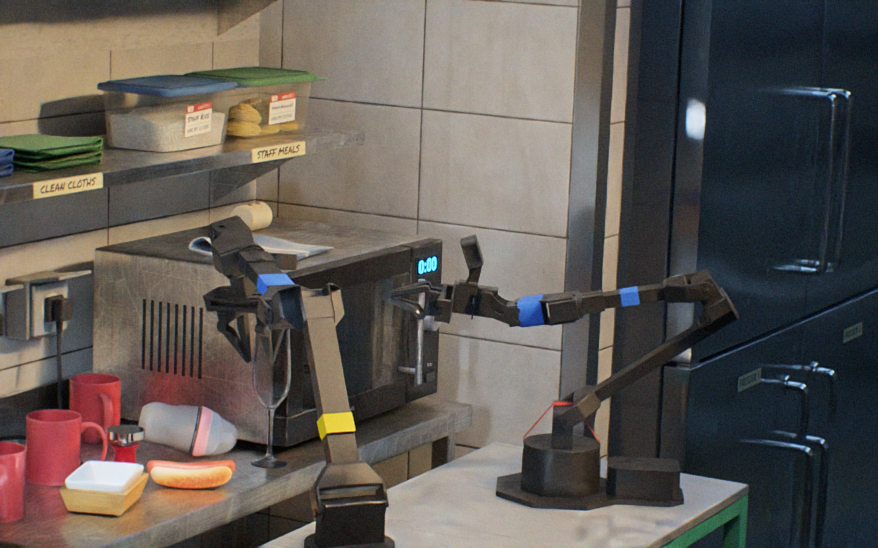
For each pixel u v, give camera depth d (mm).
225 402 3753
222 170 4237
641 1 4102
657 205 4334
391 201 4236
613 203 4104
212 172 4248
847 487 5235
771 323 4694
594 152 4021
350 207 4280
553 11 4027
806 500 4859
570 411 3690
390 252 3925
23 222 3794
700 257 4329
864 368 5245
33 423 3480
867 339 5241
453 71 4138
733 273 4480
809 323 4895
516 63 4075
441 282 4206
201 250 3806
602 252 4083
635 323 4387
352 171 4268
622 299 3686
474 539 3486
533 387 4141
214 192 4251
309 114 4298
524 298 3722
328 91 4271
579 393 3739
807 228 4814
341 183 4283
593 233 4042
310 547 3132
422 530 3522
